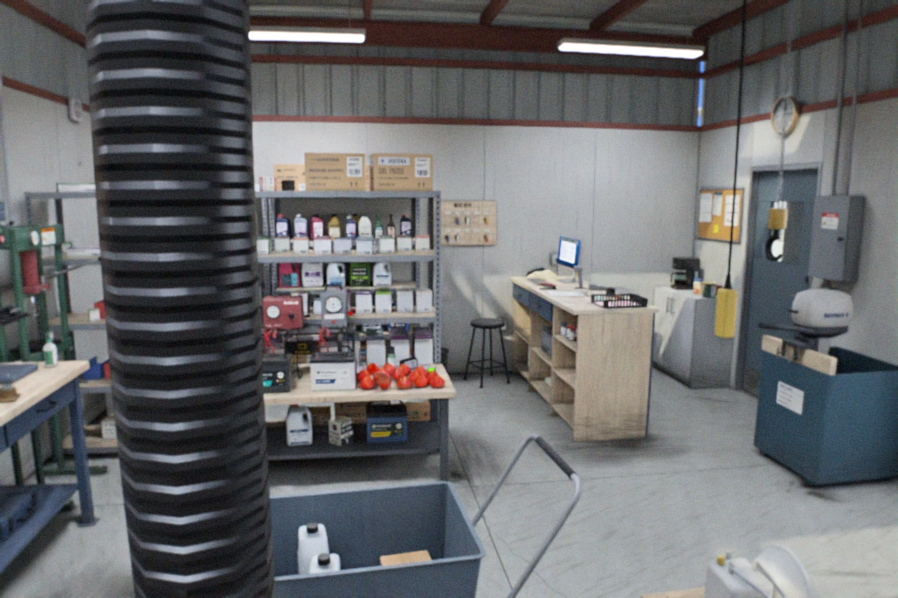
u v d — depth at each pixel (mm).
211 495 64
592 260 6345
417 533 2486
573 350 4550
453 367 6316
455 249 6125
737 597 2175
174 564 64
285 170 5399
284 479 3921
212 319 62
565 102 6119
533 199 6156
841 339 4449
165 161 58
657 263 6452
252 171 67
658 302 6398
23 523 2876
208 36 58
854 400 3678
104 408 5131
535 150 6081
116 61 56
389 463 4179
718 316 2160
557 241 6260
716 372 5841
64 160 4471
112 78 57
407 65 5816
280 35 4655
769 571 2263
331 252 4368
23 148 3891
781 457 4061
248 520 68
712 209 6089
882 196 4047
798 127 4845
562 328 4944
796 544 3154
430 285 4712
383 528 2455
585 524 3391
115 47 56
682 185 6355
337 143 5805
